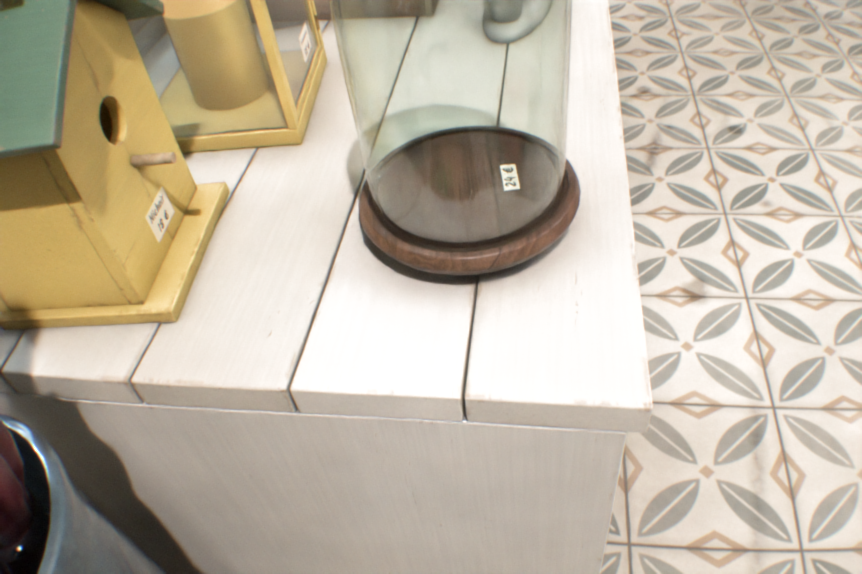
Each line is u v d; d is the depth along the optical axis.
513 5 0.656
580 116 0.573
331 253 0.481
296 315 0.441
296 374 0.406
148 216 0.458
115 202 0.418
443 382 0.390
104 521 0.419
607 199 0.491
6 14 0.339
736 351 0.932
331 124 0.607
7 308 0.455
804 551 0.726
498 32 0.676
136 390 0.427
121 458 0.499
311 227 0.505
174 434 0.458
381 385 0.393
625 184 0.501
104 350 0.437
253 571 0.643
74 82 0.375
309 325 0.435
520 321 0.417
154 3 0.434
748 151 1.251
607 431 0.386
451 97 0.619
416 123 0.594
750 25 1.613
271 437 0.443
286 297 0.454
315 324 0.433
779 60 1.481
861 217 1.095
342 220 0.507
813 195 1.145
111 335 0.446
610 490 0.435
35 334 0.455
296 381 0.402
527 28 0.683
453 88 0.630
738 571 0.722
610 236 0.463
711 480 0.803
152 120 0.469
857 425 0.828
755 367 0.910
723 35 1.585
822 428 0.832
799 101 1.356
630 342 0.396
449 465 0.439
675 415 0.871
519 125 0.574
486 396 0.379
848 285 0.994
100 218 0.401
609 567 0.744
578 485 0.435
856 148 1.229
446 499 0.475
